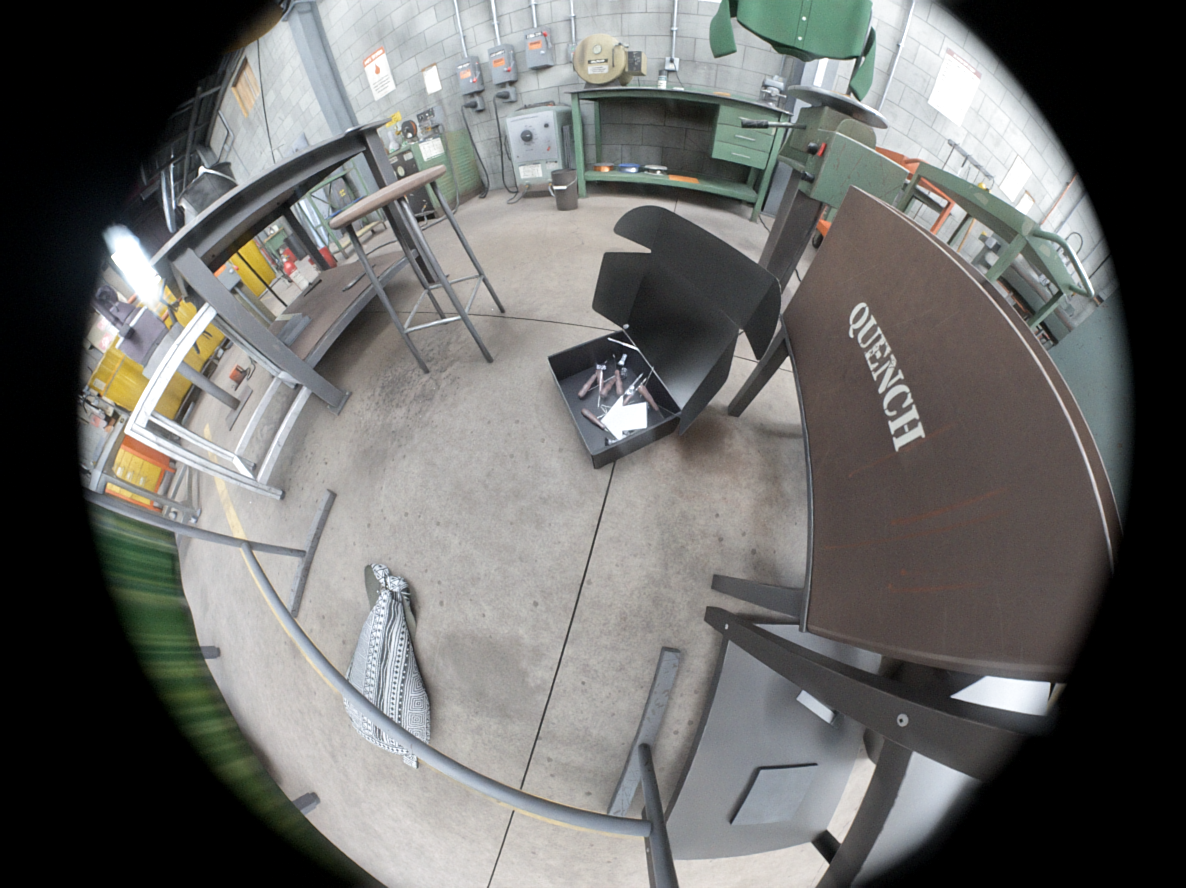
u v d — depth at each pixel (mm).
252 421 603
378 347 933
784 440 668
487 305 1005
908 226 118
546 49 888
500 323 937
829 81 566
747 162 1189
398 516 577
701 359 500
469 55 896
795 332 367
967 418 81
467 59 889
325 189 1977
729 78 941
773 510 574
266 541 471
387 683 304
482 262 1226
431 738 284
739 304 383
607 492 626
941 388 105
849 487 199
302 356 607
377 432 712
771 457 645
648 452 666
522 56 974
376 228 2292
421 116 1171
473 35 722
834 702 105
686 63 925
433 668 388
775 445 662
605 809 213
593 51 754
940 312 102
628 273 589
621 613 479
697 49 797
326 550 502
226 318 261
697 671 401
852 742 162
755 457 647
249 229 484
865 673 107
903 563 109
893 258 147
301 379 578
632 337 698
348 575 476
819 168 319
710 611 447
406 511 586
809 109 321
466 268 1209
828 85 595
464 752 278
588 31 780
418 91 1122
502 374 808
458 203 1879
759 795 145
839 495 211
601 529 575
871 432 182
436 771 229
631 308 665
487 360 823
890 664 299
